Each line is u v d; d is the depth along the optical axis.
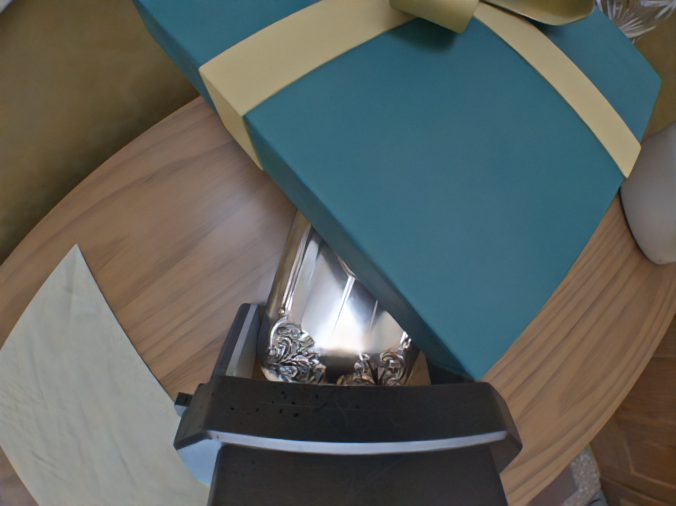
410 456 0.080
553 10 0.081
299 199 0.087
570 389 0.180
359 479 0.073
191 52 0.076
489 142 0.074
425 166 0.072
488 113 0.076
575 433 0.173
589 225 0.072
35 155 0.157
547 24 0.089
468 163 0.073
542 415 0.176
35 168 0.165
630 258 0.203
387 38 0.080
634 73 0.090
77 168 0.202
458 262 0.068
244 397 0.092
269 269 0.188
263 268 0.188
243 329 0.139
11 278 0.173
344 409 0.092
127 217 0.190
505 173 0.073
